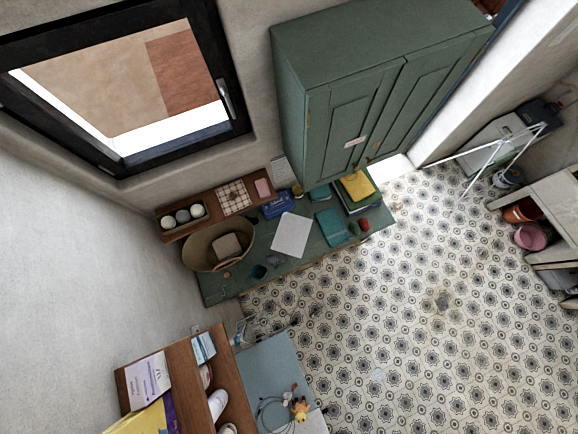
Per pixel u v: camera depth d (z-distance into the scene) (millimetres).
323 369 2171
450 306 2321
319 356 2202
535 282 2381
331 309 2320
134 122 2981
